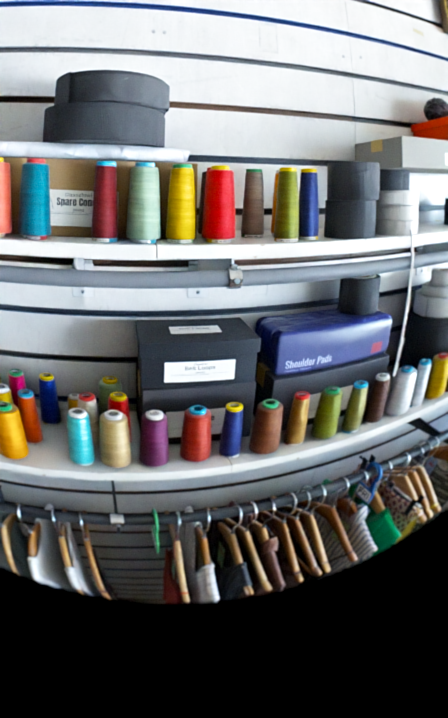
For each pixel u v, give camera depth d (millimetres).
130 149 649
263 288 838
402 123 934
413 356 784
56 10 800
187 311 825
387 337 733
